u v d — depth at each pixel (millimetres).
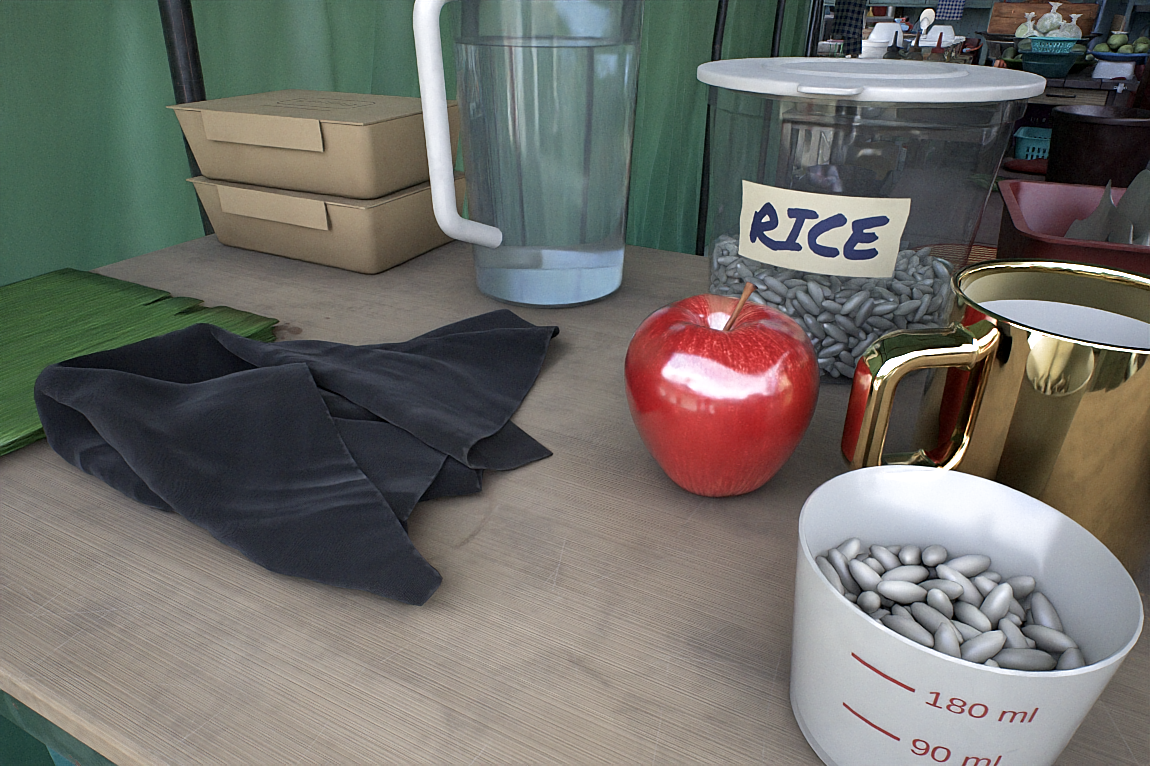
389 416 309
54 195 630
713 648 227
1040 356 216
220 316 427
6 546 266
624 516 284
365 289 497
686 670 219
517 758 194
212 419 303
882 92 299
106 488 297
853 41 2642
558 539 271
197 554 263
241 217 547
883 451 326
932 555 205
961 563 206
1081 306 274
